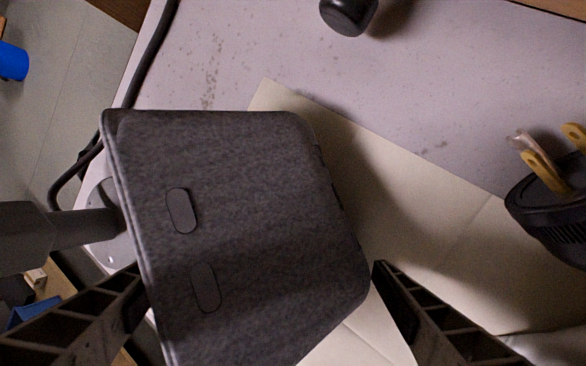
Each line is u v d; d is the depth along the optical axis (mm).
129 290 70
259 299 80
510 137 89
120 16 1028
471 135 106
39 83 1632
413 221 114
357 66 123
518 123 100
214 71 154
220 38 152
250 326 77
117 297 67
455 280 108
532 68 98
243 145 93
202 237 79
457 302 108
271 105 140
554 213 71
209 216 81
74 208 207
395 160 117
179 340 70
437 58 110
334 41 127
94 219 162
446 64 109
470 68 106
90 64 1440
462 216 107
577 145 77
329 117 128
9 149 1779
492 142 103
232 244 82
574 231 69
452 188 108
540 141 98
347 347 126
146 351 1299
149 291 71
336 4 91
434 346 65
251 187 89
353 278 95
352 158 124
